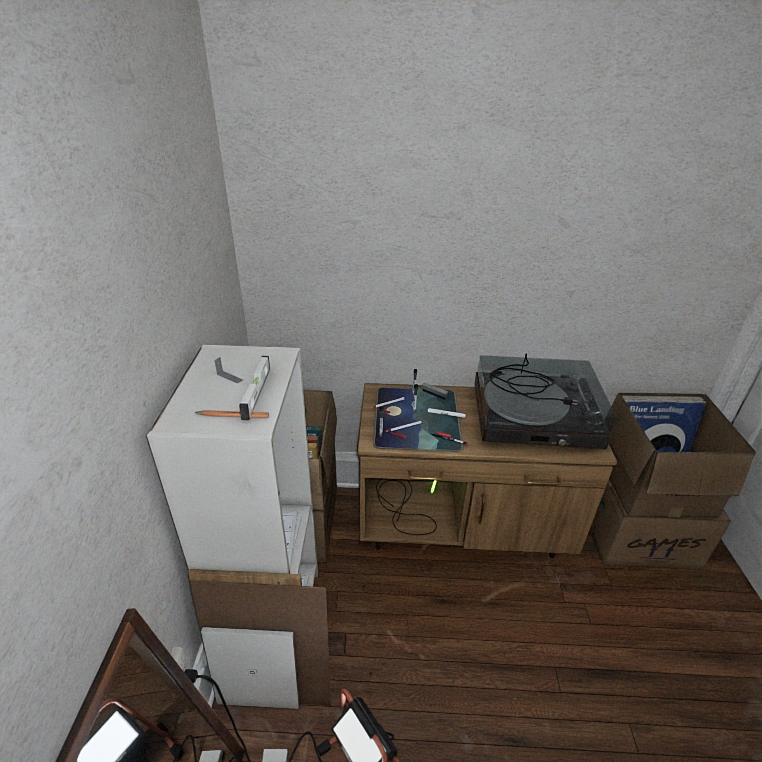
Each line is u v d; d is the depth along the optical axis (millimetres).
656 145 1600
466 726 1646
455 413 1926
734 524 2163
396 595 2018
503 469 1783
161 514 1327
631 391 2124
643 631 1908
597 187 1679
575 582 2072
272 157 1675
